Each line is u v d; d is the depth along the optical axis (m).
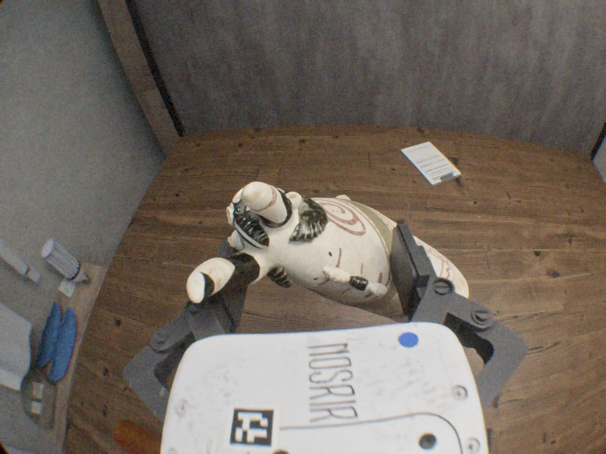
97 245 1.174
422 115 0.765
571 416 0.254
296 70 0.708
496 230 0.555
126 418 0.382
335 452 0.051
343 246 0.140
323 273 0.136
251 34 0.623
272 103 0.808
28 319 0.686
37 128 0.713
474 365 0.396
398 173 0.692
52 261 0.698
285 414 0.062
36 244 0.778
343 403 0.064
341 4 0.533
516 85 0.589
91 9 0.761
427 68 0.636
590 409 0.236
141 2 0.510
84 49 0.841
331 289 0.146
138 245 0.647
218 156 0.818
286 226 0.127
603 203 0.539
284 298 0.528
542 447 0.243
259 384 0.072
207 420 0.062
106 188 1.219
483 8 0.442
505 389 0.351
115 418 0.378
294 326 0.492
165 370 0.099
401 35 0.575
